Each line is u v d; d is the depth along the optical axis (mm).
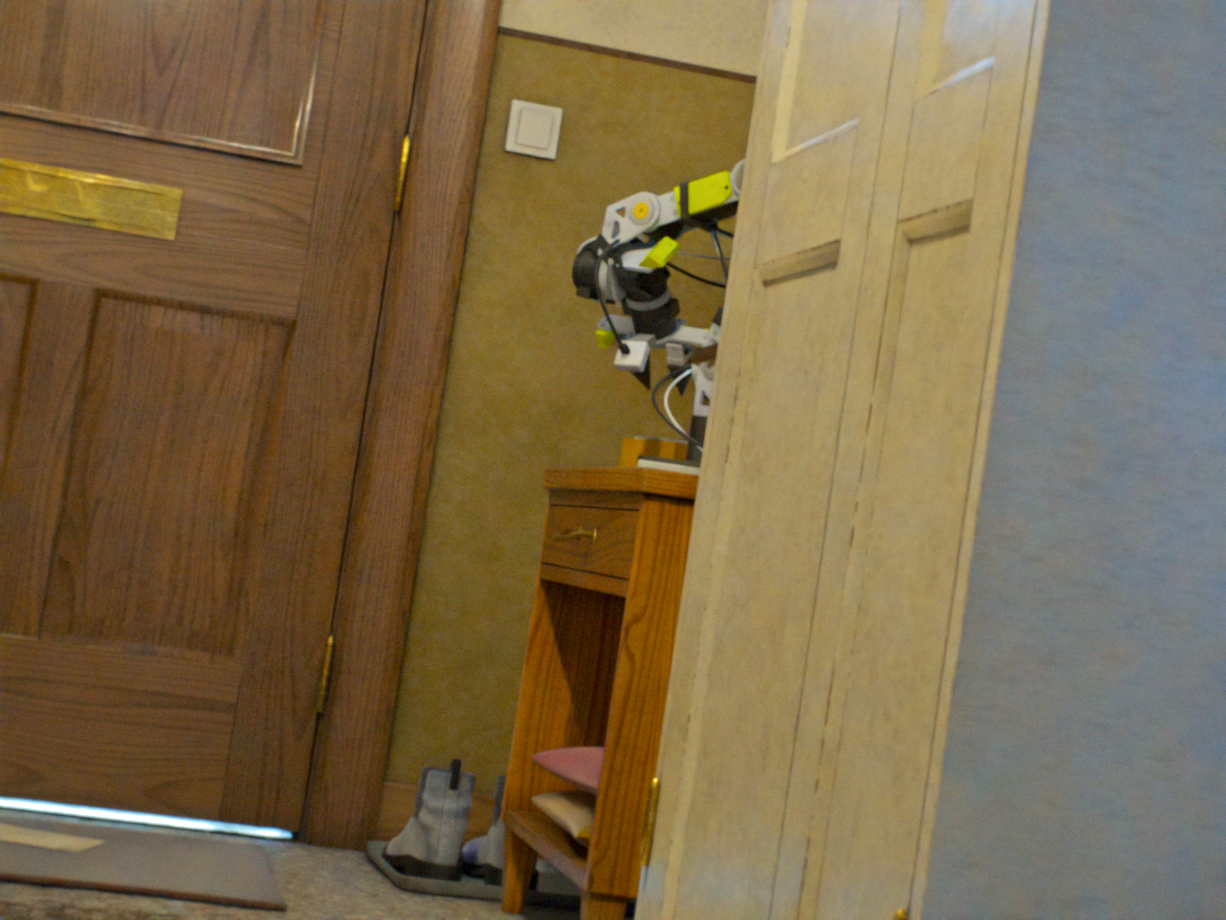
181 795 3592
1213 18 1492
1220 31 1493
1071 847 1464
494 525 3705
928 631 1501
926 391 1600
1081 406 1469
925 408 1597
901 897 1476
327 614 3645
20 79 3546
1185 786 1482
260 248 3627
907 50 1724
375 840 3642
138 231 3582
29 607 3544
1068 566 1466
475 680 3696
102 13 3574
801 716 1726
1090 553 1469
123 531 3578
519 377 3717
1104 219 1474
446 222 3675
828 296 1852
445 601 3687
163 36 3595
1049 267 1465
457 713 3689
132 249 3584
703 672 2024
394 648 3644
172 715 3590
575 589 3295
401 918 3080
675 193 2943
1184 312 1485
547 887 3526
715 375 2117
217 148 3603
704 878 1939
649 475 2737
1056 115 1467
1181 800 1482
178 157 3601
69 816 3551
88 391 3575
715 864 1914
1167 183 1484
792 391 1908
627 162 3760
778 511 1894
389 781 3664
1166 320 1482
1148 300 1480
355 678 3635
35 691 3545
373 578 3643
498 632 3705
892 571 1611
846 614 1672
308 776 3661
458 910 3212
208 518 3607
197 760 3598
